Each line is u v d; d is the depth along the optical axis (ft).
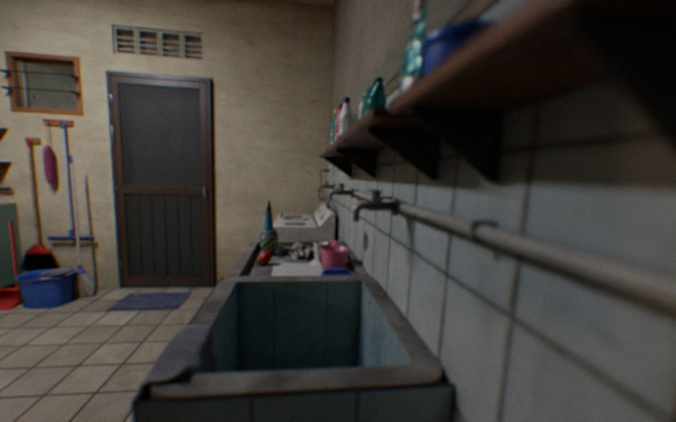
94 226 9.698
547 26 0.685
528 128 1.396
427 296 2.423
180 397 1.766
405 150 2.215
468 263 1.858
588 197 1.103
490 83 1.095
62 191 9.438
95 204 9.611
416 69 1.887
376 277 3.948
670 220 0.860
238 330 3.749
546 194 1.288
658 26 0.646
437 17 2.340
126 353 6.443
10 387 5.338
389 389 1.909
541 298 1.305
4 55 8.747
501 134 1.568
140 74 9.144
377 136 2.175
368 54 4.645
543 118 1.312
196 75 9.456
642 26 0.642
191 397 1.775
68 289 8.658
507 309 1.511
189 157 9.680
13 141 9.080
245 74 9.630
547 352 1.268
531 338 1.355
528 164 1.392
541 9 0.637
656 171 0.896
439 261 2.232
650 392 0.901
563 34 0.718
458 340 1.955
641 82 0.660
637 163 0.946
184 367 1.933
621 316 0.985
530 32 0.715
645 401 0.913
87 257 9.803
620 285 0.884
